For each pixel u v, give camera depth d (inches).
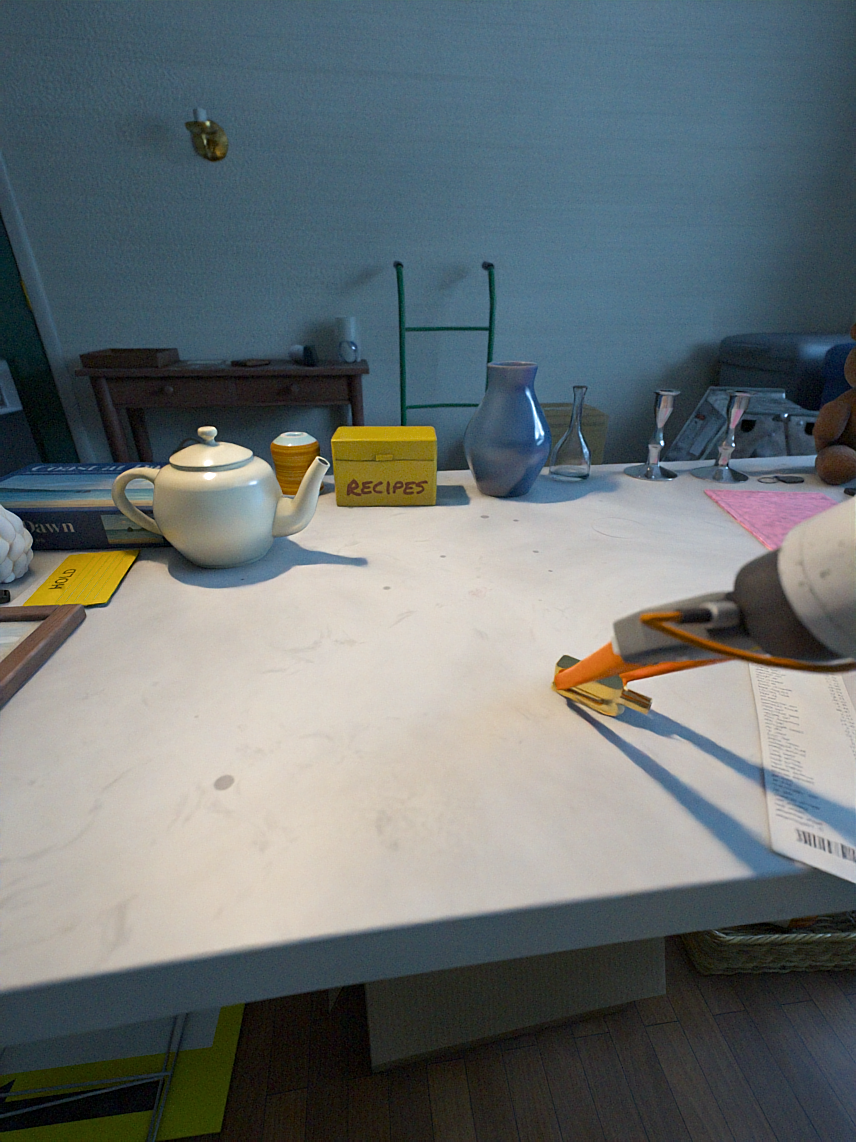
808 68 78.71
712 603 9.16
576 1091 29.93
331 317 84.20
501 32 72.01
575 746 14.02
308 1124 28.77
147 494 26.34
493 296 78.10
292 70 70.77
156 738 14.28
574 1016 32.18
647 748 13.97
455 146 76.68
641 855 11.29
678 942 36.68
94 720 14.91
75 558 23.85
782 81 78.93
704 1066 30.96
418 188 78.26
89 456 88.08
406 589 21.69
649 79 76.51
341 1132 28.50
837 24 76.97
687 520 28.63
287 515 23.14
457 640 18.40
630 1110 29.30
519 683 16.32
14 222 73.47
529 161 78.72
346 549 25.22
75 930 10.00
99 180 73.08
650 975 28.24
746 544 25.78
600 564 23.80
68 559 23.76
